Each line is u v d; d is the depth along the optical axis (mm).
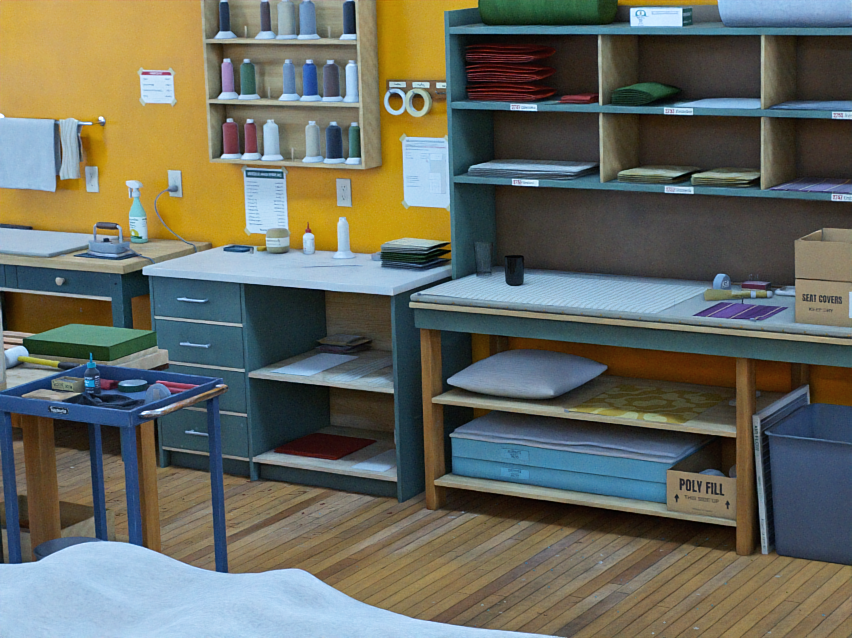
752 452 6892
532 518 7434
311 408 8360
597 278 7583
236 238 8581
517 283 7456
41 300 9235
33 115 9048
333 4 8088
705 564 6855
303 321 8260
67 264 8309
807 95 7124
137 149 8772
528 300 7177
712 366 7528
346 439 8204
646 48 7413
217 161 8393
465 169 7649
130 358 6534
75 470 8291
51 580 4559
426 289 7477
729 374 7498
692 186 7088
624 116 7372
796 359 6668
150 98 8680
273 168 8411
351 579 6822
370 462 7886
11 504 6018
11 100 9100
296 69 8241
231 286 7915
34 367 6477
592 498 7247
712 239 7420
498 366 7453
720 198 7372
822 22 6748
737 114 6931
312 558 7057
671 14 7076
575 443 7326
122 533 7418
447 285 7535
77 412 5791
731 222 7367
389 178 8119
